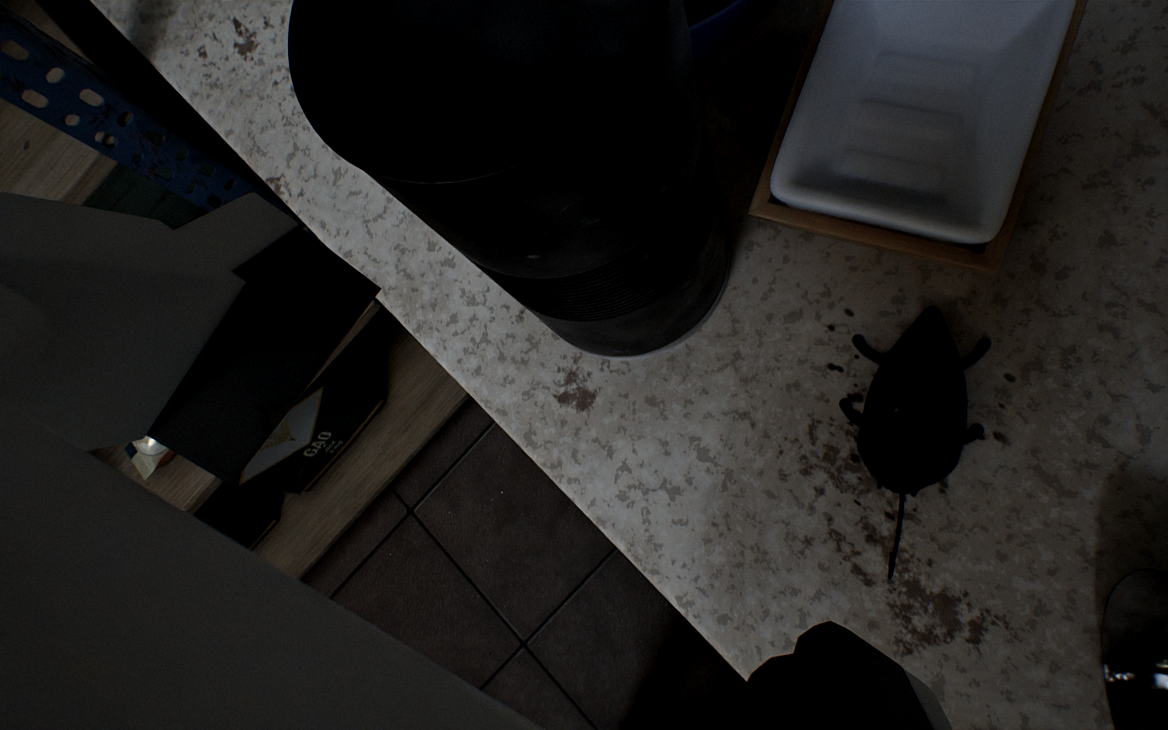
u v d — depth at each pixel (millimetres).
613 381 356
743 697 92
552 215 196
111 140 496
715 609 321
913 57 321
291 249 64
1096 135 315
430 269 400
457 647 1233
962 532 300
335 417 1117
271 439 1034
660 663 1133
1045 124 288
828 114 316
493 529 1256
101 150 494
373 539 1319
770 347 337
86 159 497
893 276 328
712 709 1098
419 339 394
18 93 436
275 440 1043
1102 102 317
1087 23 326
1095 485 289
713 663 1111
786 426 328
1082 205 311
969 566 296
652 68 171
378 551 1311
